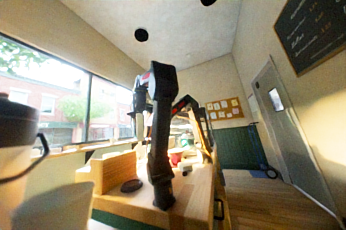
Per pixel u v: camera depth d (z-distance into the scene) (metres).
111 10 1.921
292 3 1.032
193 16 2.180
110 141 1.848
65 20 1.730
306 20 0.942
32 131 0.241
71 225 0.137
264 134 2.382
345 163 0.913
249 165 2.678
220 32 2.620
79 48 1.839
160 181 0.319
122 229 0.334
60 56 1.564
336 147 0.955
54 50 1.515
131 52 2.925
